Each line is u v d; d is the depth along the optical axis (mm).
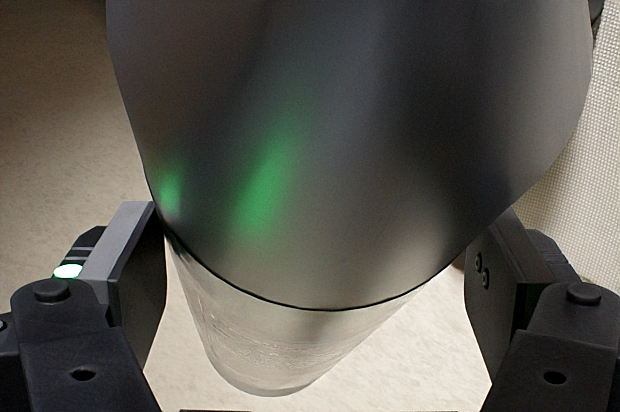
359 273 98
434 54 67
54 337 96
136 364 82
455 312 638
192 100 78
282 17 67
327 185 78
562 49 77
